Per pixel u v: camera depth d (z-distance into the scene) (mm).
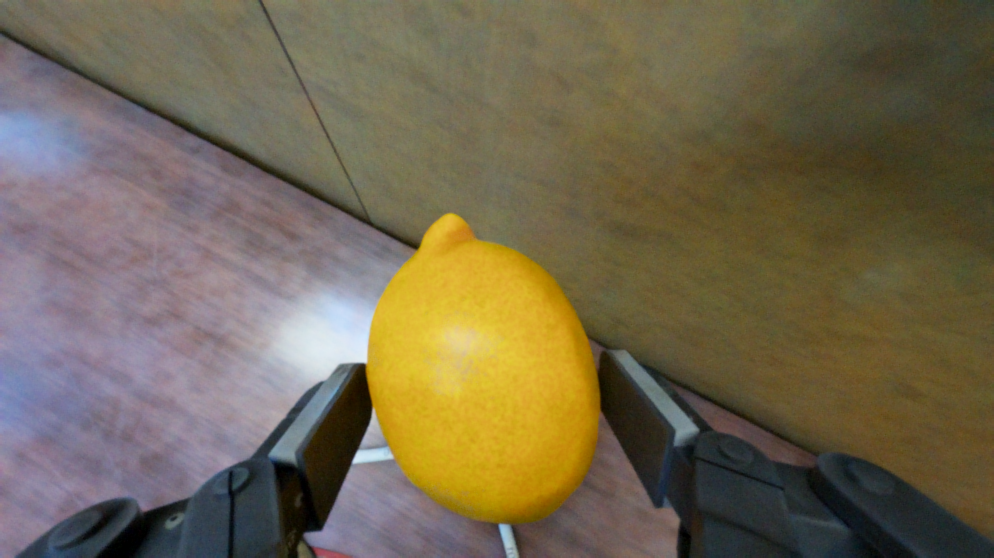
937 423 168
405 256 304
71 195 289
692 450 66
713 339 200
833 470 55
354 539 226
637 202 135
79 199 289
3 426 227
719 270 146
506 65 110
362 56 137
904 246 100
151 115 327
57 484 219
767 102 85
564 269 213
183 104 280
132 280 270
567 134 122
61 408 234
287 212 306
